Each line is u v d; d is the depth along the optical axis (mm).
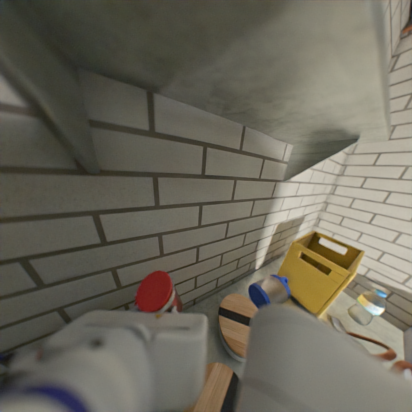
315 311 454
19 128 136
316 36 89
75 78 138
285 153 421
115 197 216
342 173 812
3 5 68
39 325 228
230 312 396
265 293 449
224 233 414
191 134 240
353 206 776
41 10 86
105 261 249
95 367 60
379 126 214
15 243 170
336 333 78
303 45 97
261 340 87
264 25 86
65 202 183
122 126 184
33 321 220
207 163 283
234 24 88
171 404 91
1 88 121
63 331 116
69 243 205
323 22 80
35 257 188
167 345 107
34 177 157
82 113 149
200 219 337
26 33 81
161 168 237
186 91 176
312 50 100
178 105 210
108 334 84
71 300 242
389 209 644
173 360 103
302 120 230
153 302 170
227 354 351
